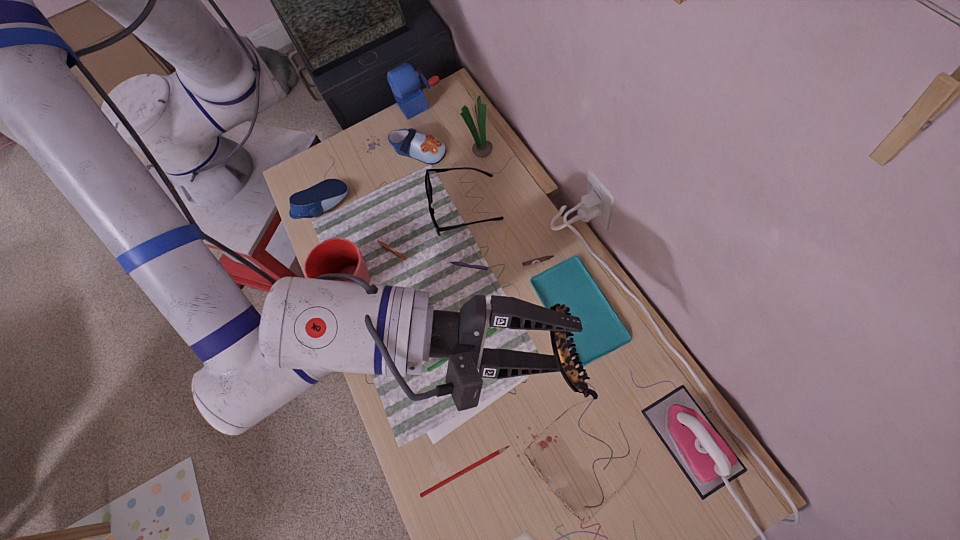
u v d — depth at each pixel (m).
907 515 0.525
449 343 0.525
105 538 1.415
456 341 0.525
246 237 1.183
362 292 0.515
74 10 1.787
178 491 1.446
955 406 0.394
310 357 0.495
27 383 1.679
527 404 0.823
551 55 0.738
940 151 0.304
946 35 0.270
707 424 0.740
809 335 0.518
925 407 0.423
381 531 1.325
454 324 0.530
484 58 1.043
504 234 0.974
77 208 0.545
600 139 0.733
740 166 0.480
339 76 1.126
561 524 0.739
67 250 1.917
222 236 1.195
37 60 0.522
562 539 0.730
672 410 0.755
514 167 1.043
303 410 1.503
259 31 2.182
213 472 1.458
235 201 1.238
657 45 0.500
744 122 0.444
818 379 0.544
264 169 1.272
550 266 0.929
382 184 1.071
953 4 0.260
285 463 1.440
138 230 0.549
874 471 0.538
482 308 0.519
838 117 0.356
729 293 0.623
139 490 1.463
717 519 0.714
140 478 1.480
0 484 1.532
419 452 0.813
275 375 0.593
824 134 0.374
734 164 0.486
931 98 0.232
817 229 0.431
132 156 0.571
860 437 0.529
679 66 0.486
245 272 1.579
